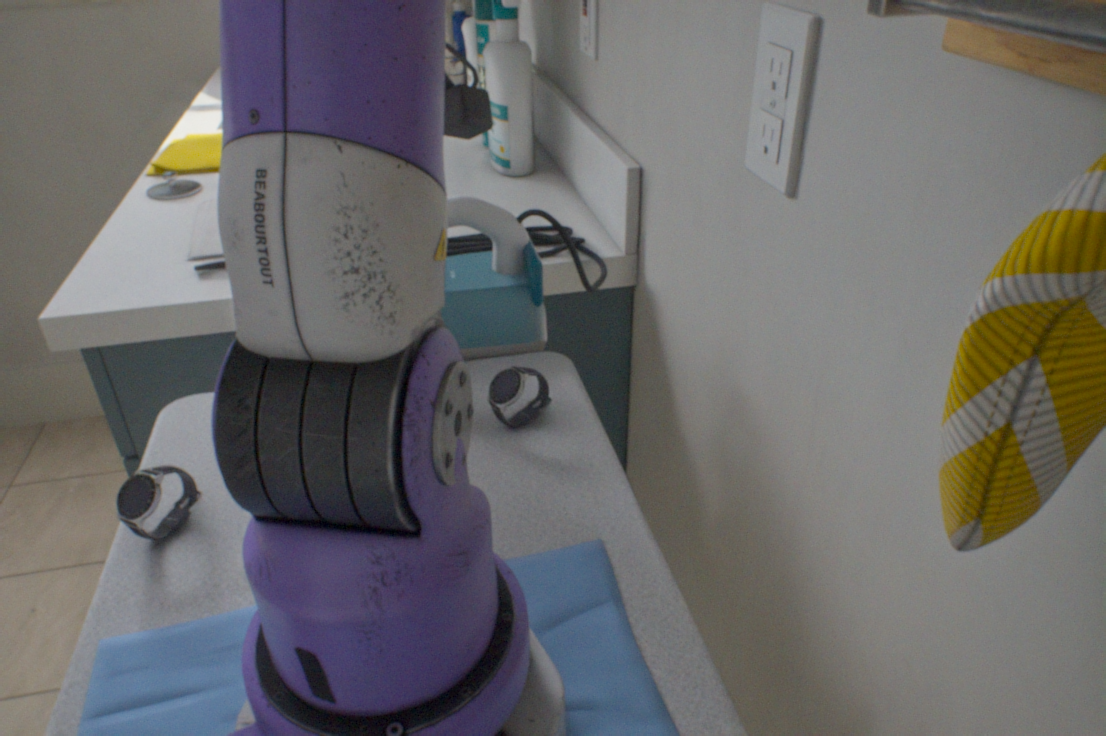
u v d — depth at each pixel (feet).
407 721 0.967
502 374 2.014
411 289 0.800
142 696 1.390
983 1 0.857
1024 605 1.213
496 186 3.587
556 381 2.245
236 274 0.785
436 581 0.906
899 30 1.329
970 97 1.190
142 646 1.482
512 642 1.071
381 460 0.787
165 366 2.785
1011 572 1.232
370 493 0.806
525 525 1.745
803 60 1.602
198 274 2.835
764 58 1.760
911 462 1.448
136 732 1.330
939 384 1.344
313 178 0.727
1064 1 0.769
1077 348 0.672
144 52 5.979
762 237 1.920
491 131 3.704
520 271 2.432
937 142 1.273
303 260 0.743
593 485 1.856
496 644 1.062
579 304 3.009
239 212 0.750
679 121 2.355
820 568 1.844
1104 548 1.055
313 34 0.710
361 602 0.876
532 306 2.377
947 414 0.753
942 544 1.390
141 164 6.375
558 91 3.736
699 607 2.746
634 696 1.369
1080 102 1.005
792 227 1.770
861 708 1.740
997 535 0.784
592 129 3.155
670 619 1.516
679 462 2.759
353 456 0.791
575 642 1.469
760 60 1.779
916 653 1.509
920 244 1.346
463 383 0.898
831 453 1.727
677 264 2.527
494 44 3.493
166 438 2.050
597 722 1.329
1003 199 1.151
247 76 0.731
